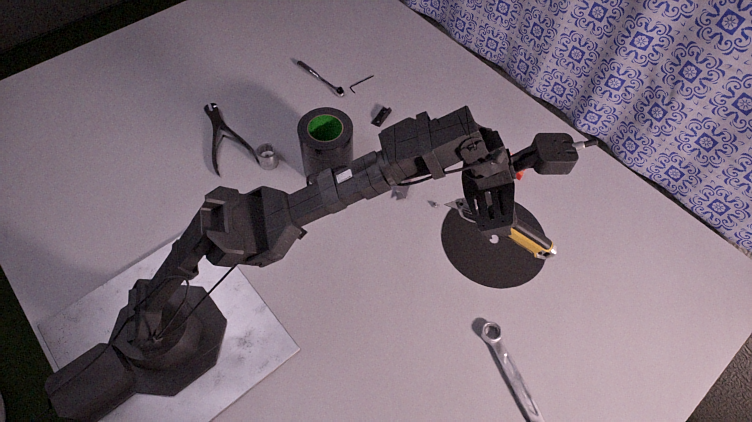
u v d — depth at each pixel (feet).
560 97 3.875
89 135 3.671
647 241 3.322
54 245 3.178
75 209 3.327
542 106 3.965
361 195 1.837
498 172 1.891
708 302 3.098
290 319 2.961
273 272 3.122
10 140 3.625
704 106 2.986
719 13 2.642
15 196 3.368
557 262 3.218
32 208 3.321
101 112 3.796
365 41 4.324
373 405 2.714
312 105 3.899
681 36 2.883
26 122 3.721
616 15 3.124
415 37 4.372
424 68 4.162
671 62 3.009
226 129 3.665
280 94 3.953
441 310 3.019
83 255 3.147
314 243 3.241
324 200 1.852
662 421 2.712
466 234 3.302
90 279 3.061
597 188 3.546
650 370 2.860
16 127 3.692
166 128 3.729
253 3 4.562
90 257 3.141
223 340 2.852
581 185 3.556
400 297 3.056
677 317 3.039
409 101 3.952
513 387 2.751
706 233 3.369
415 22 4.483
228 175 3.513
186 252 1.946
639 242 3.316
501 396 2.759
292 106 3.887
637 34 3.052
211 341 2.818
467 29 4.198
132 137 3.673
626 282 3.155
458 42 4.777
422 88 4.035
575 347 2.920
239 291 3.015
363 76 4.090
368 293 3.064
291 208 1.915
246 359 2.798
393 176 1.792
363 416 2.682
